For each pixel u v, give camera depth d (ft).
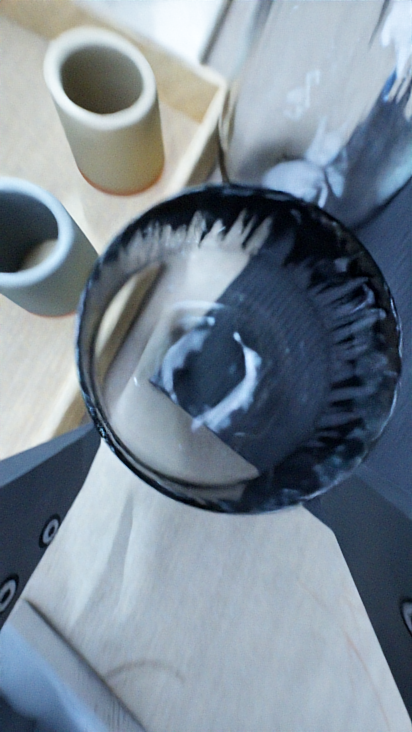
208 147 0.449
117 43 0.371
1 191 0.341
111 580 0.449
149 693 0.443
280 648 0.474
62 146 0.473
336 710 0.478
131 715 0.438
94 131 0.366
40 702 0.376
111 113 0.465
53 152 0.471
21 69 0.475
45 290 0.361
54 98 0.353
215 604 0.466
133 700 0.440
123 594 0.450
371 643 0.495
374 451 0.512
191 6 0.503
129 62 0.383
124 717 0.418
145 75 0.374
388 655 0.206
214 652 0.460
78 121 0.358
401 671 0.195
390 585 0.208
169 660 0.451
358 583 0.240
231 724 0.455
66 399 0.369
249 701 0.461
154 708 0.442
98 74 0.405
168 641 0.453
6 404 0.431
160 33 0.491
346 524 0.259
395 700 0.492
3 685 0.372
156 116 0.398
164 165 0.490
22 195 0.349
